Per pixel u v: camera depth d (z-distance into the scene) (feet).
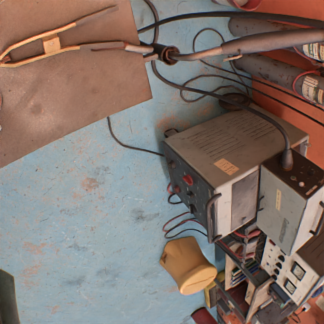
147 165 5.432
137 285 7.647
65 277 6.047
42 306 6.273
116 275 6.899
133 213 5.944
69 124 1.398
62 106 1.326
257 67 4.432
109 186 5.261
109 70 1.346
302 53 3.364
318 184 3.056
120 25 1.235
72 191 4.912
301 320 7.332
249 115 4.842
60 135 1.404
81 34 1.170
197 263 6.463
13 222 4.591
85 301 6.971
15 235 4.753
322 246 4.003
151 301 8.666
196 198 4.296
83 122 1.432
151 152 4.917
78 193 5.000
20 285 5.492
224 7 4.298
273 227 3.953
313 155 4.724
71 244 5.575
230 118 4.862
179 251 6.812
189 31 4.301
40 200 4.666
